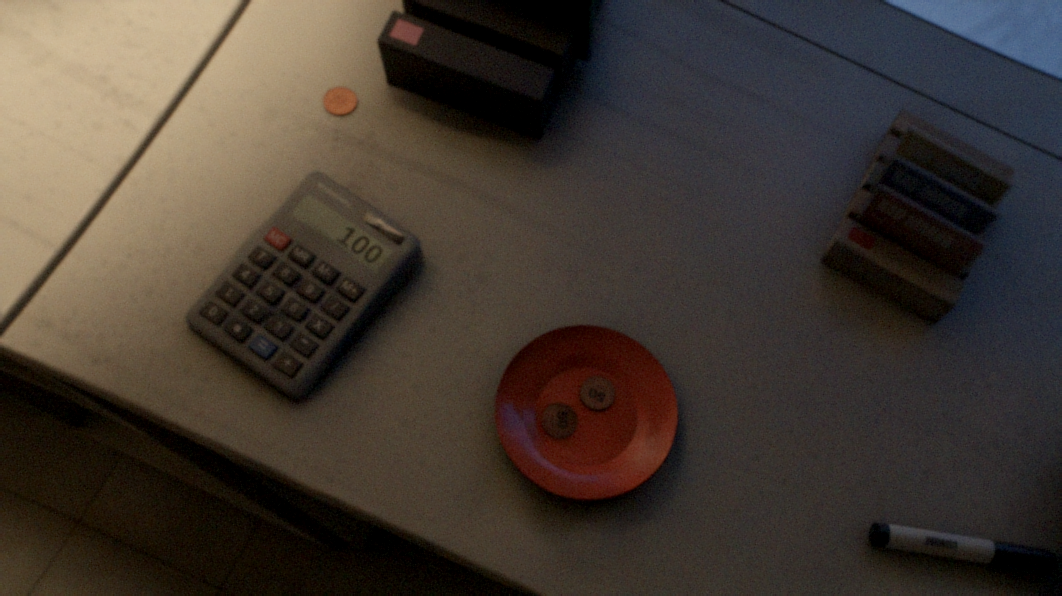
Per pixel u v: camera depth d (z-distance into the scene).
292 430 0.483
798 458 0.518
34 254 0.490
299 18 0.553
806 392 0.530
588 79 0.569
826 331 0.543
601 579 0.484
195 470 1.247
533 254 0.530
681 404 0.518
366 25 0.558
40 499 1.307
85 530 1.304
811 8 0.610
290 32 0.549
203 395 0.481
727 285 0.542
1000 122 0.605
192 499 1.337
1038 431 0.545
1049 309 0.570
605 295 0.530
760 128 0.577
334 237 0.497
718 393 0.523
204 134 0.523
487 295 0.519
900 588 0.505
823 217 0.565
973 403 0.543
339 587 1.332
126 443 1.244
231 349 0.478
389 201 0.527
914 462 0.527
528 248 0.531
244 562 1.323
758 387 0.527
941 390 0.543
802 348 0.538
